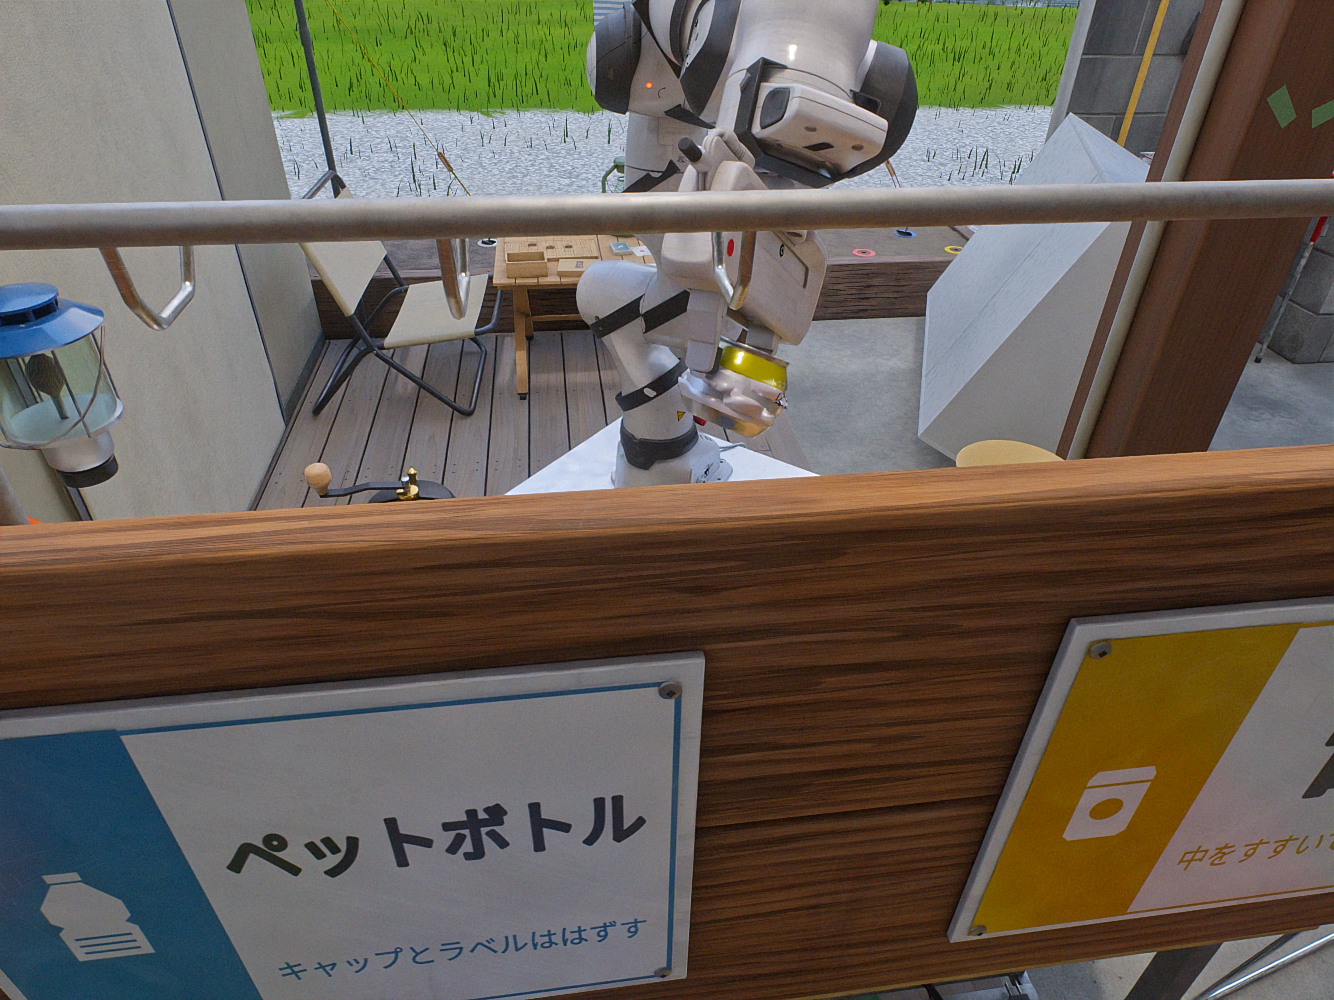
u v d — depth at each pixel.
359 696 0.226
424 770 0.246
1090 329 2.122
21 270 1.369
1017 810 0.302
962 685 0.266
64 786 0.230
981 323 2.462
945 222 0.304
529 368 3.064
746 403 0.536
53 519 1.440
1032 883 0.333
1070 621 0.253
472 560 0.211
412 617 0.219
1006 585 0.243
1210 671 0.270
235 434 2.212
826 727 0.268
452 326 2.639
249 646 0.218
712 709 0.256
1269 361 3.226
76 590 0.201
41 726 0.217
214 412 2.088
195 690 0.224
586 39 9.706
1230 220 0.849
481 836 0.267
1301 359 3.197
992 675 0.265
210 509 2.035
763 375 0.544
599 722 0.244
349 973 0.303
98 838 0.244
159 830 0.245
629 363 1.239
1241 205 0.315
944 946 0.366
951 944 0.365
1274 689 0.280
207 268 2.106
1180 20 2.967
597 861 0.284
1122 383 0.993
